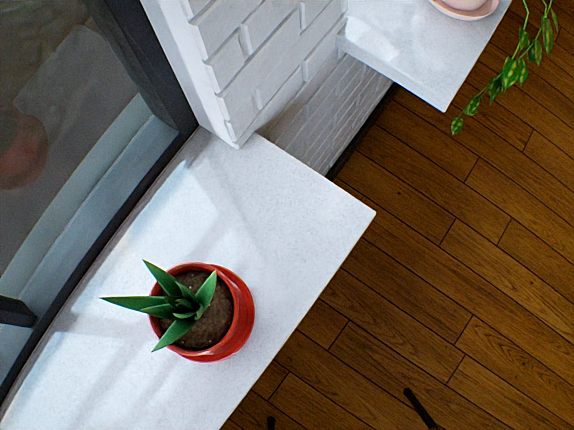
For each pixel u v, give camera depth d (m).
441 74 0.777
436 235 1.517
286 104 0.820
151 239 0.733
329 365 1.437
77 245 0.701
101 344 0.696
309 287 0.703
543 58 1.662
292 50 0.700
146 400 0.673
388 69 0.798
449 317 1.450
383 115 1.628
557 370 1.377
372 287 1.488
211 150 0.763
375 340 1.448
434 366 1.416
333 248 0.715
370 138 1.610
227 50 0.536
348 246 0.714
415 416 1.380
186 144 0.769
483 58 1.669
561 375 1.371
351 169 1.586
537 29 1.698
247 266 0.715
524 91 1.628
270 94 0.733
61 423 0.666
